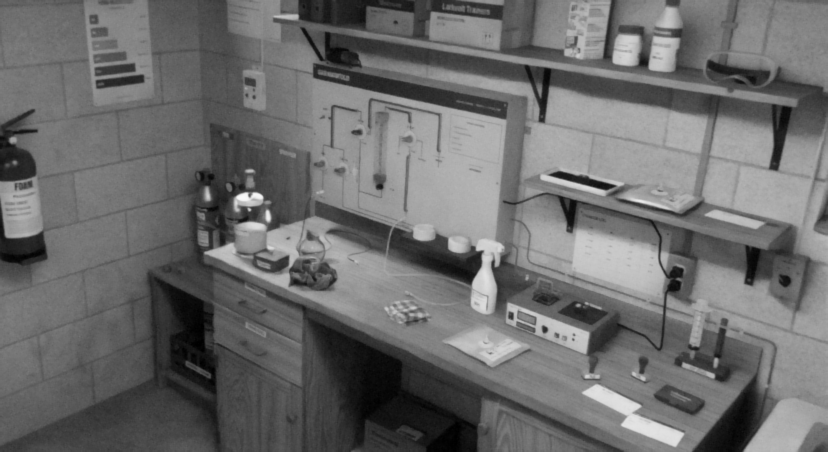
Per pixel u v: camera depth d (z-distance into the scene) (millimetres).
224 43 3218
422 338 2226
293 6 2926
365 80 2644
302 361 2554
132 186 3244
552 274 2496
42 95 2862
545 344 2232
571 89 2304
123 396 3445
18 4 2717
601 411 1935
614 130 2251
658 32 1968
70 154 3002
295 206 3156
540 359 2152
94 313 3259
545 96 2355
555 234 2454
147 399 3432
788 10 1905
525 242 2530
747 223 1991
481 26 2219
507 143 2372
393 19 2421
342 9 2575
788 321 2079
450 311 2391
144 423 3272
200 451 3119
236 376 2811
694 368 2129
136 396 3449
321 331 2587
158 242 3414
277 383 2661
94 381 3345
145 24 3103
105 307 3293
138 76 3136
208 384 3346
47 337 3123
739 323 2161
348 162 2785
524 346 2199
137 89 3147
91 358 3304
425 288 2534
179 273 3300
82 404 3328
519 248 2550
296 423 2647
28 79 2808
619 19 2167
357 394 2836
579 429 1909
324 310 2393
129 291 3364
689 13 2049
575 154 2345
